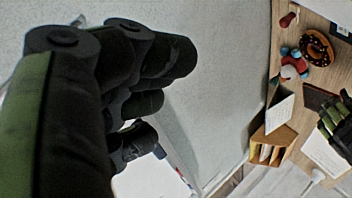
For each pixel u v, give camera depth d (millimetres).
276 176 2177
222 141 923
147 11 384
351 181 1912
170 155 522
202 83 611
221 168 1116
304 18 533
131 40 50
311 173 1035
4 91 272
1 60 260
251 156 1129
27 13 254
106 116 85
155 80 81
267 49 756
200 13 467
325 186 992
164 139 469
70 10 295
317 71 618
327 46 502
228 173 1238
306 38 529
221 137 893
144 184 678
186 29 468
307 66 641
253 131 1131
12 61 273
